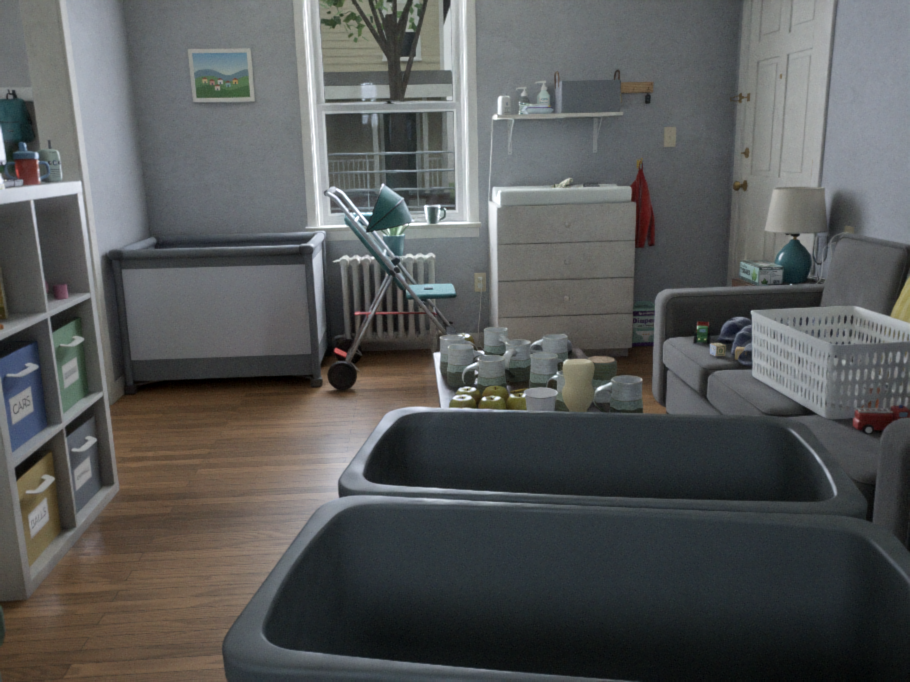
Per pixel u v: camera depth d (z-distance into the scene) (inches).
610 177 194.70
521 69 188.03
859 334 112.97
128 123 180.14
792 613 29.80
